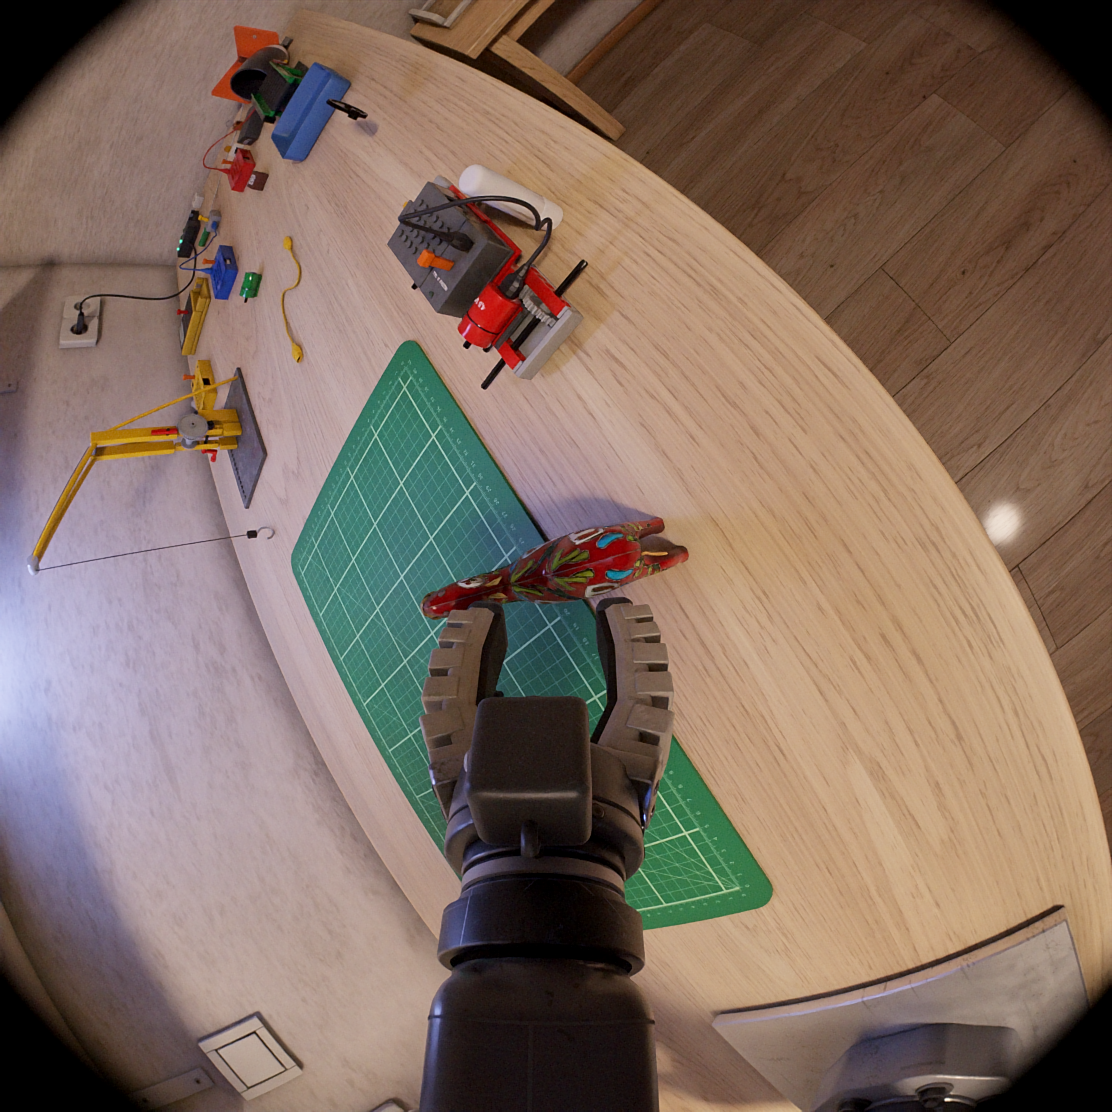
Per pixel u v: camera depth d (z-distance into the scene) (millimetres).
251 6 427
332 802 549
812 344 200
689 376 238
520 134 268
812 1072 210
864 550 201
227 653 569
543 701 104
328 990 387
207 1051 243
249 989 333
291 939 405
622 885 103
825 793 221
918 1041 153
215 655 556
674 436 248
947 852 180
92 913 267
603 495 277
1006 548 675
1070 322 517
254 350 531
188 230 696
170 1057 212
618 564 207
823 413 203
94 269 681
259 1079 252
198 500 653
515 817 88
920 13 446
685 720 266
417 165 328
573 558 203
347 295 397
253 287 508
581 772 88
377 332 375
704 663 255
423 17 583
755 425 223
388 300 363
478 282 264
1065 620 605
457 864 114
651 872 289
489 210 293
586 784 86
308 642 519
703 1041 284
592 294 261
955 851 177
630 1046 59
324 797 547
